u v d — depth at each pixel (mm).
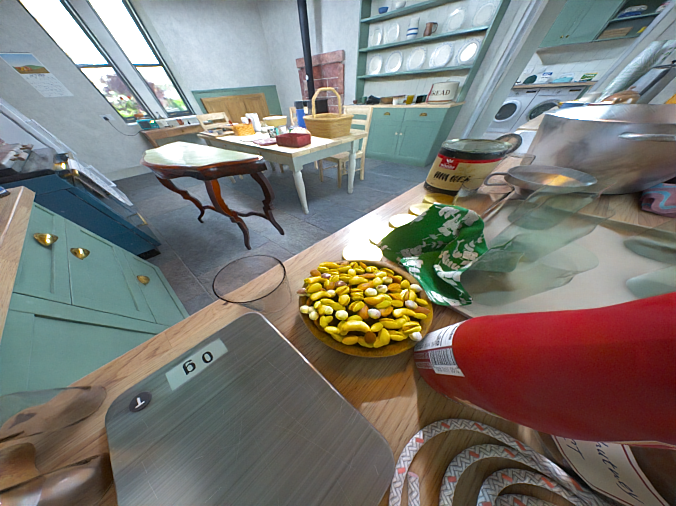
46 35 2143
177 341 229
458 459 142
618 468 105
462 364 118
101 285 660
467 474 140
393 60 2429
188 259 1559
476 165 385
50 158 1159
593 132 334
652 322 56
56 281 511
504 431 155
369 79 2756
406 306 201
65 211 1096
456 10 1862
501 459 144
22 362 311
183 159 1101
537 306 232
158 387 180
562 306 230
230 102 3556
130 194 2721
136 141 3128
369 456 139
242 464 140
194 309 1190
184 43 2811
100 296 607
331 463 137
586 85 3210
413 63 2324
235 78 3436
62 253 633
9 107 1570
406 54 2320
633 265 269
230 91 3498
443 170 424
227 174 1075
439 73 2254
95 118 2718
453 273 229
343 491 128
